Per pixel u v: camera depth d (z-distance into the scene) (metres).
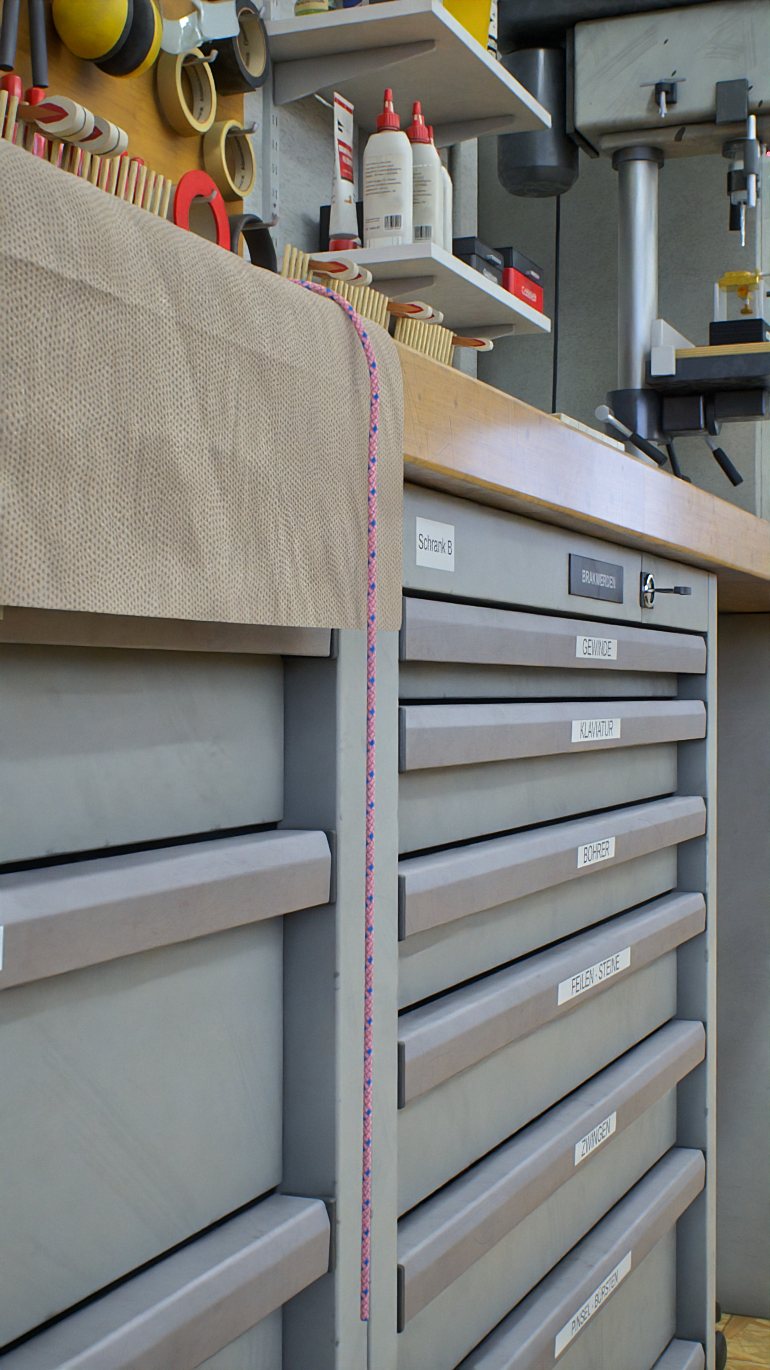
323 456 0.633
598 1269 1.103
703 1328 1.388
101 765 0.603
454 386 0.788
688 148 2.690
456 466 0.790
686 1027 1.357
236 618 0.570
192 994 0.663
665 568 1.258
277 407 0.596
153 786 0.636
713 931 1.407
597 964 1.090
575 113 2.673
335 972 0.729
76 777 0.588
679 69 2.609
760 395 2.616
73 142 1.315
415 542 0.809
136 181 1.938
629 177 2.694
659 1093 1.244
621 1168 1.239
